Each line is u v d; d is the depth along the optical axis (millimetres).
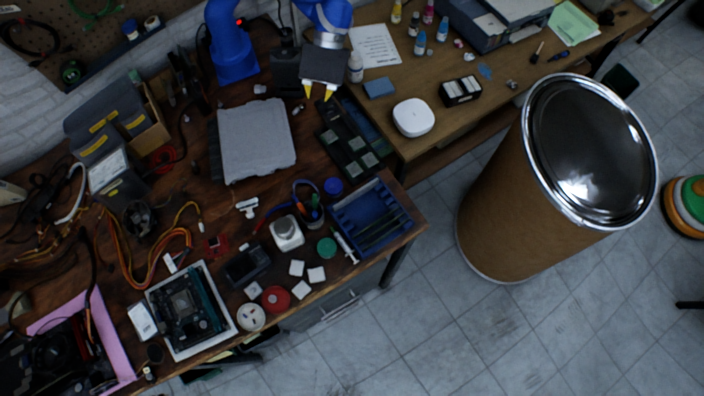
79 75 867
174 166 1009
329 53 897
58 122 1001
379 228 942
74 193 979
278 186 987
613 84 2145
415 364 1679
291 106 1075
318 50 895
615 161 1060
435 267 1852
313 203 877
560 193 1027
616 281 1789
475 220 1613
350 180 981
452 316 1762
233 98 1089
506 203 1296
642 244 1864
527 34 1398
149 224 913
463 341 1714
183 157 999
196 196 977
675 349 1636
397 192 981
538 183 1057
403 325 1750
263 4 1206
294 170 1003
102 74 996
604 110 1135
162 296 864
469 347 1702
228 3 891
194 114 1071
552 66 1377
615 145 1083
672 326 1680
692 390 1568
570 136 1090
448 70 1348
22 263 891
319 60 907
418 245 1893
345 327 1748
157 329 837
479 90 1248
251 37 1180
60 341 755
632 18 1539
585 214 1005
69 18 768
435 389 1629
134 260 909
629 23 1524
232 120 1012
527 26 1360
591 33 1474
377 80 1307
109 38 891
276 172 1001
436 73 1342
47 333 804
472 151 2082
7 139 930
